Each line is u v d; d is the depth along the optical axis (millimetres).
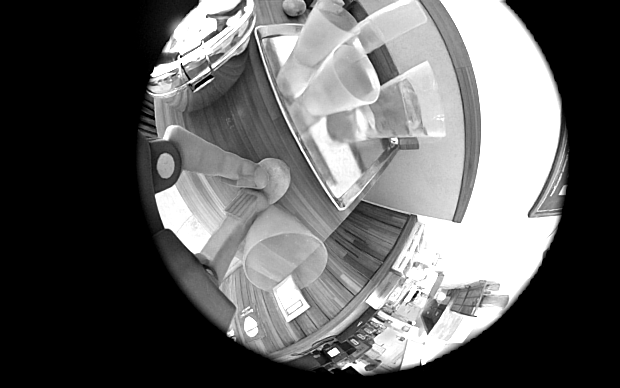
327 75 191
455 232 393
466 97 179
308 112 171
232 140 98
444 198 370
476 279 355
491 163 193
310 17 143
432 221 474
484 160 209
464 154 253
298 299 276
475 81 142
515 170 126
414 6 112
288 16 110
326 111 194
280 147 145
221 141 87
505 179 161
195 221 293
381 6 152
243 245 92
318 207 184
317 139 184
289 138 153
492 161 188
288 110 149
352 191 229
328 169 198
